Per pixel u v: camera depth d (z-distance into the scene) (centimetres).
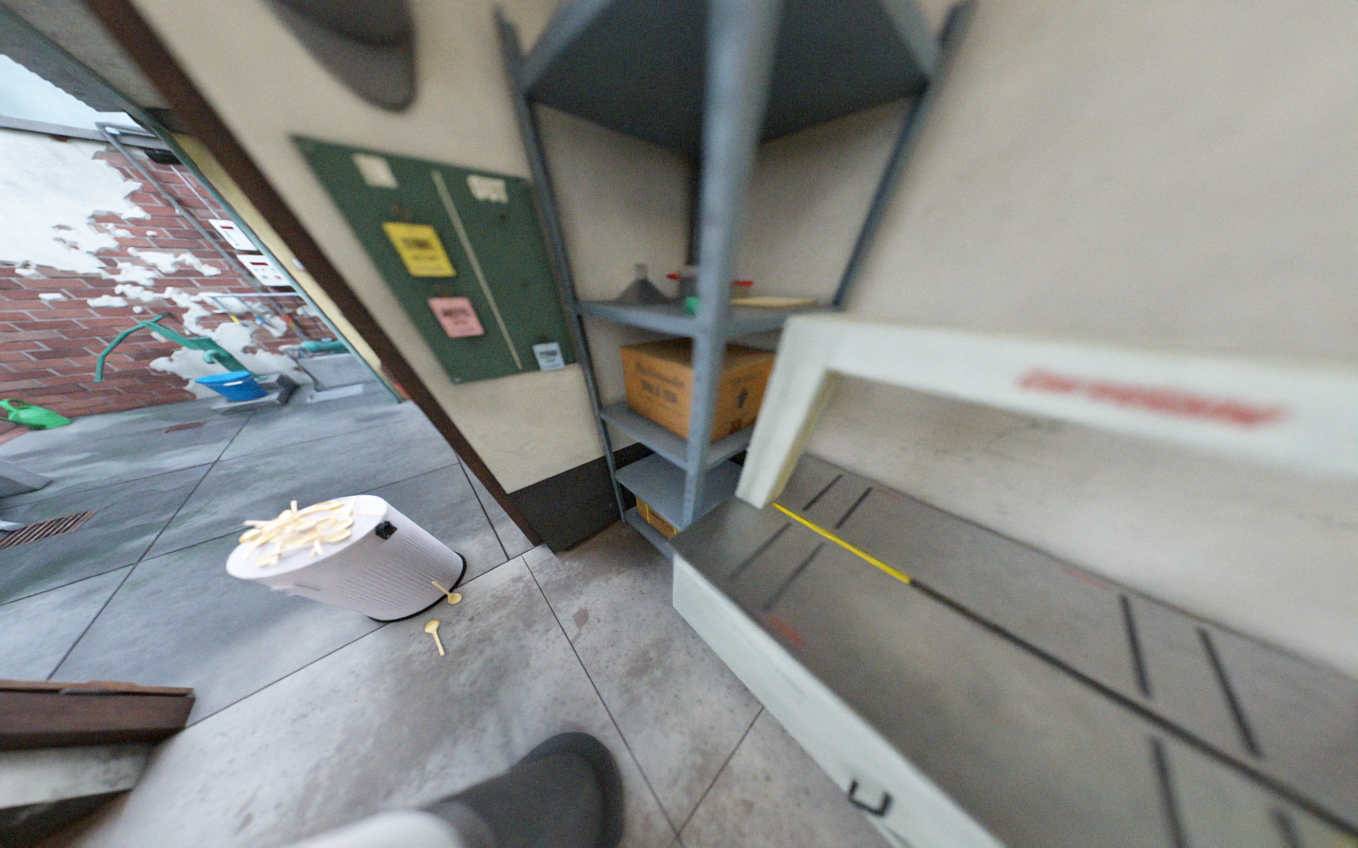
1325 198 29.1
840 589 51.5
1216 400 20.5
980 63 38.6
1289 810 30.5
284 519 77.3
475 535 135.0
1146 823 29.7
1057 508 55.8
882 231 53.9
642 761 72.9
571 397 85.3
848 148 51.6
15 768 58.1
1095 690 40.5
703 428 53.0
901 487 76.2
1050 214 40.5
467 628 99.7
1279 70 27.9
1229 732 35.7
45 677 86.8
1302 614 42.1
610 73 38.4
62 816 62.3
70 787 61.8
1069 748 34.3
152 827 63.6
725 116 25.5
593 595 110.4
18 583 112.4
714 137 26.9
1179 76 30.9
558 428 88.7
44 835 62.1
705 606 69.3
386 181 41.9
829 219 58.7
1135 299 39.1
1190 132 31.9
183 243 225.8
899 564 56.1
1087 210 38.4
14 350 208.7
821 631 45.4
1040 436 52.5
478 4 39.2
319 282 50.1
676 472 114.0
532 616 103.4
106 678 86.6
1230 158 31.1
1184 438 22.3
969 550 59.1
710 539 60.9
